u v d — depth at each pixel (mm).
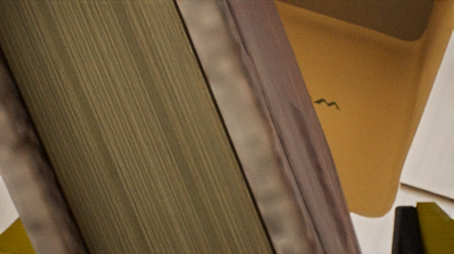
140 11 97
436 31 560
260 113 96
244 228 101
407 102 591
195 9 94
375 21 654
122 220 101
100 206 100
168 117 99
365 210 504
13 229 119
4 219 753
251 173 97
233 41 95
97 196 100
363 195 514
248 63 100
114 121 99
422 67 578
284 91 157
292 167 109
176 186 100
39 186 97
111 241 101
